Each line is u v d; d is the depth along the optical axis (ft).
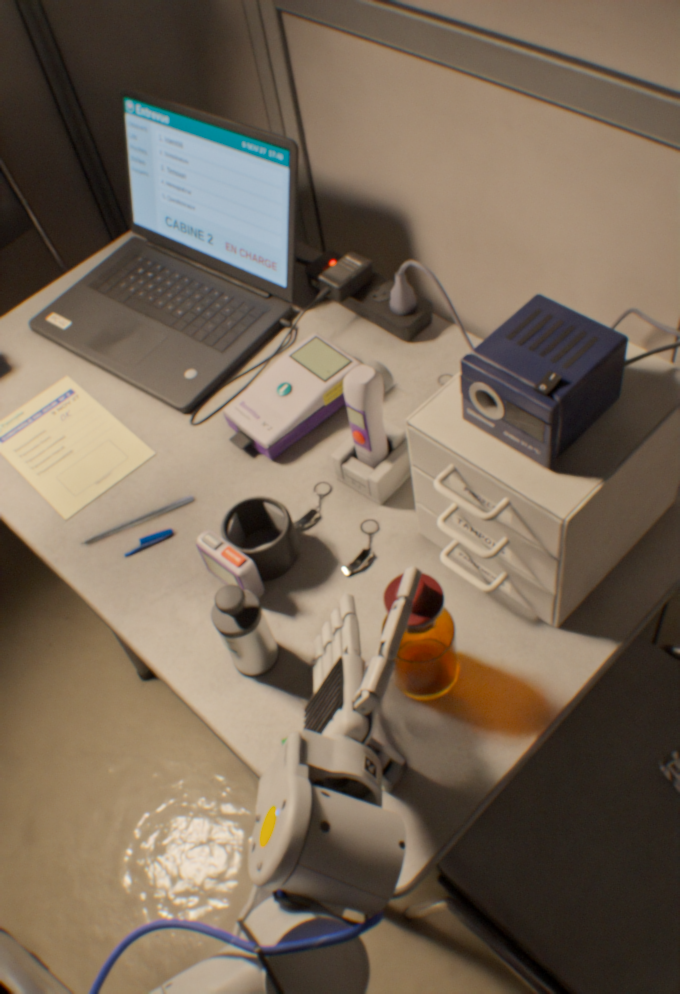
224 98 4.563
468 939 4.734
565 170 3.250
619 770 3.662
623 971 3.225
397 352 3.971
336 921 2.076
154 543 3.541
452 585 3.231
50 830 5.423
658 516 3.251
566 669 2.981
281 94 4.160
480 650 3.066
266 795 2.303
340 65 3.763
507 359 2.589
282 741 2.967
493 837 3.580
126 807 5.441
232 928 4.941
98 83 5.455
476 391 2.665
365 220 4.359
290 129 4.288
